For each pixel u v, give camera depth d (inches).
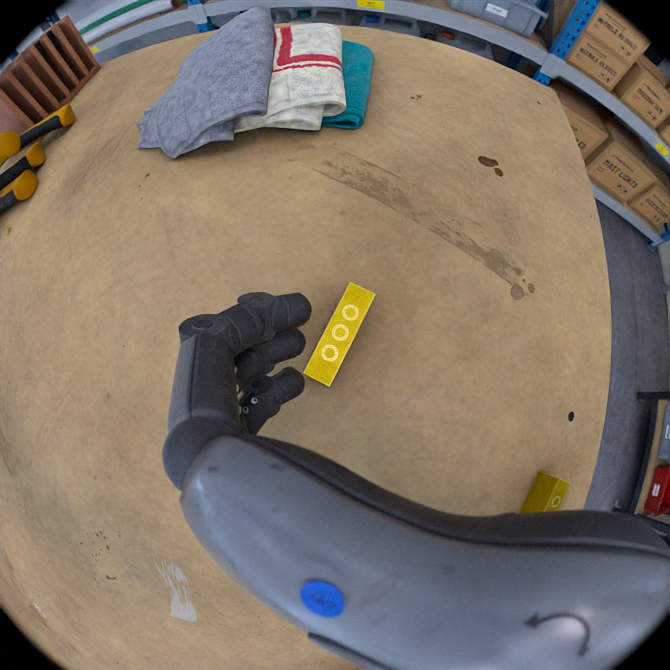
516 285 7.73
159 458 6.83
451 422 7.13
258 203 7.99
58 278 7.61
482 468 6.93
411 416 7.15
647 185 34.22
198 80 6.36
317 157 8.29
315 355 6.31
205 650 5.59
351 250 7.78
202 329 3.28
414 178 8.22
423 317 7.53
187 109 6.72
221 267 7.67
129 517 6.46
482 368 7.35
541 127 9.09
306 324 7.46
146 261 7.69
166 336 7.35
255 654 5.69
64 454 6.65
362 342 7.41
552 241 8.04
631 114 21.64
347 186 8.11
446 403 7.20
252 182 8.11
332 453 6.98
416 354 7.38
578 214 8.31
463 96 9.12
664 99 13.54
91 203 8.09
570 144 9.05
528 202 8.25
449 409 7.18
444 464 6.96
